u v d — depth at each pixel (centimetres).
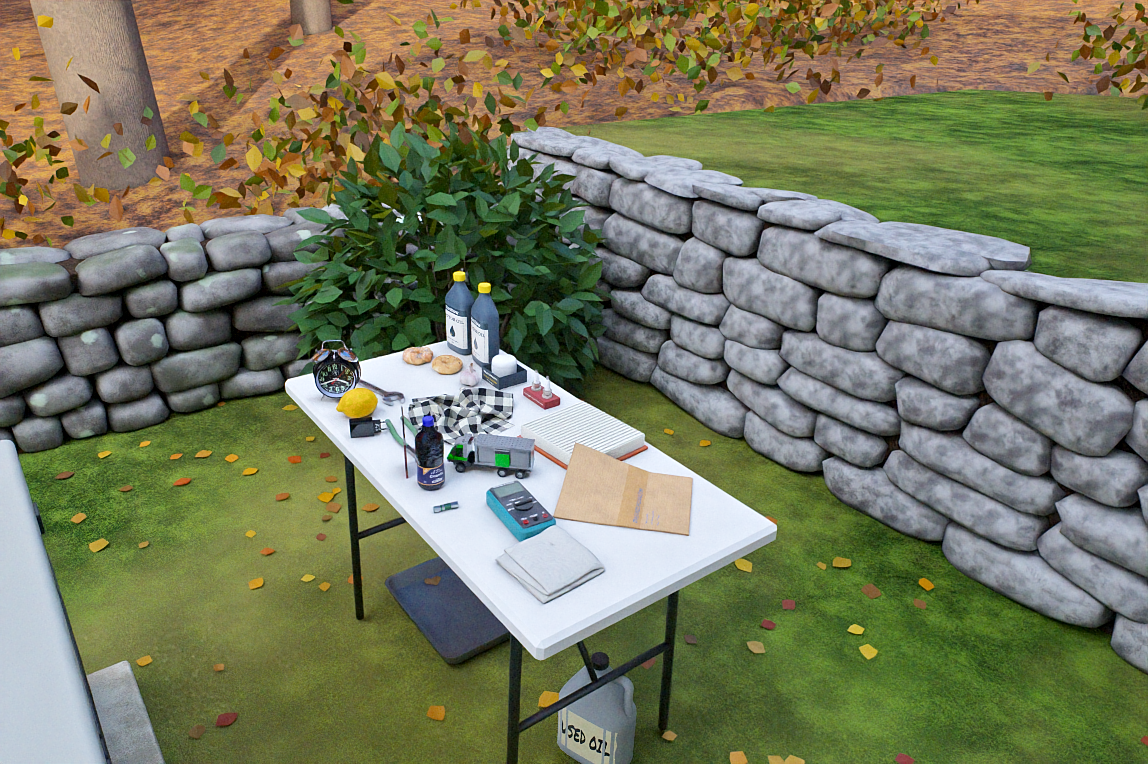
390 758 205.1
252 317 360.1
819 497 314.4
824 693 227.8
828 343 300.4
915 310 264.9
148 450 330.8
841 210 302.3
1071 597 246.2
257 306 360.1
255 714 215.9
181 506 297.4
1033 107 623.1
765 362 322.6
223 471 318.7
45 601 134.9
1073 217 325.2
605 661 193.9
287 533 285.1
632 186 362.4
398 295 295.7
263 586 260.4
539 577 151.0
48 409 322.1
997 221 316.3
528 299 329.9
